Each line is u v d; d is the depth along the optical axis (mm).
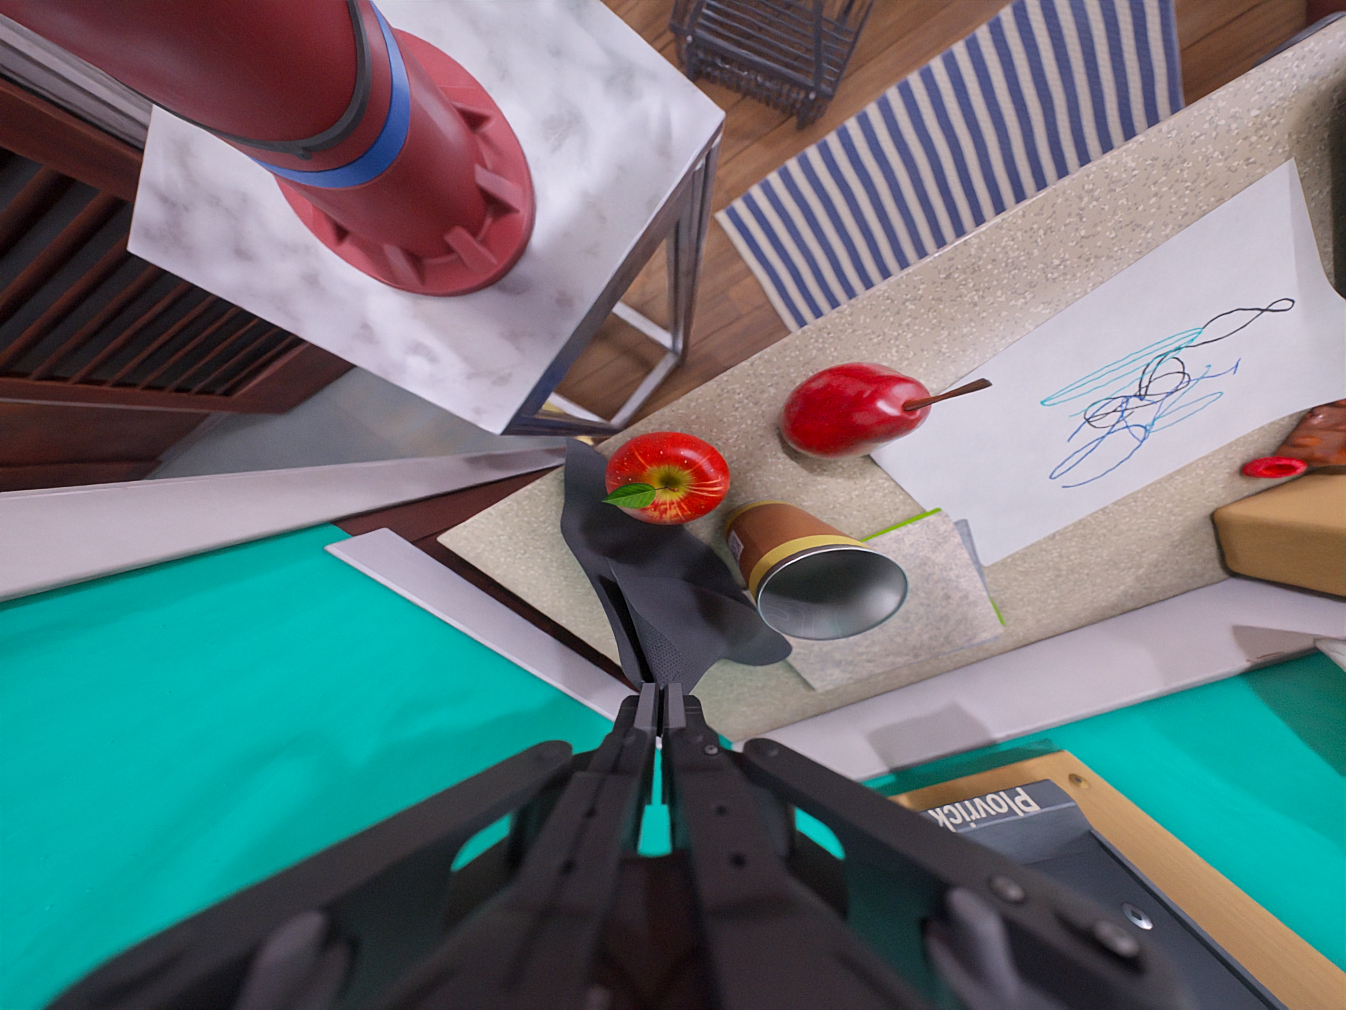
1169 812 198
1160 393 208
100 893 91
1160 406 212
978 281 179
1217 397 210
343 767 142
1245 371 203
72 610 118
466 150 212
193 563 150
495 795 56
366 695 165
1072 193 163
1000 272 177
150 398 723
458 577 255
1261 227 171
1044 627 300
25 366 623
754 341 951
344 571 198
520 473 456
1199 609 269
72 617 117
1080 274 179
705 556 247
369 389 980
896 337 190
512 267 267
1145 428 218
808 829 276
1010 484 234
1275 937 148
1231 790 195
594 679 293
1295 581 238
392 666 183
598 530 233
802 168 785
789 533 155
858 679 313
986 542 255
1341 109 153
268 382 845
